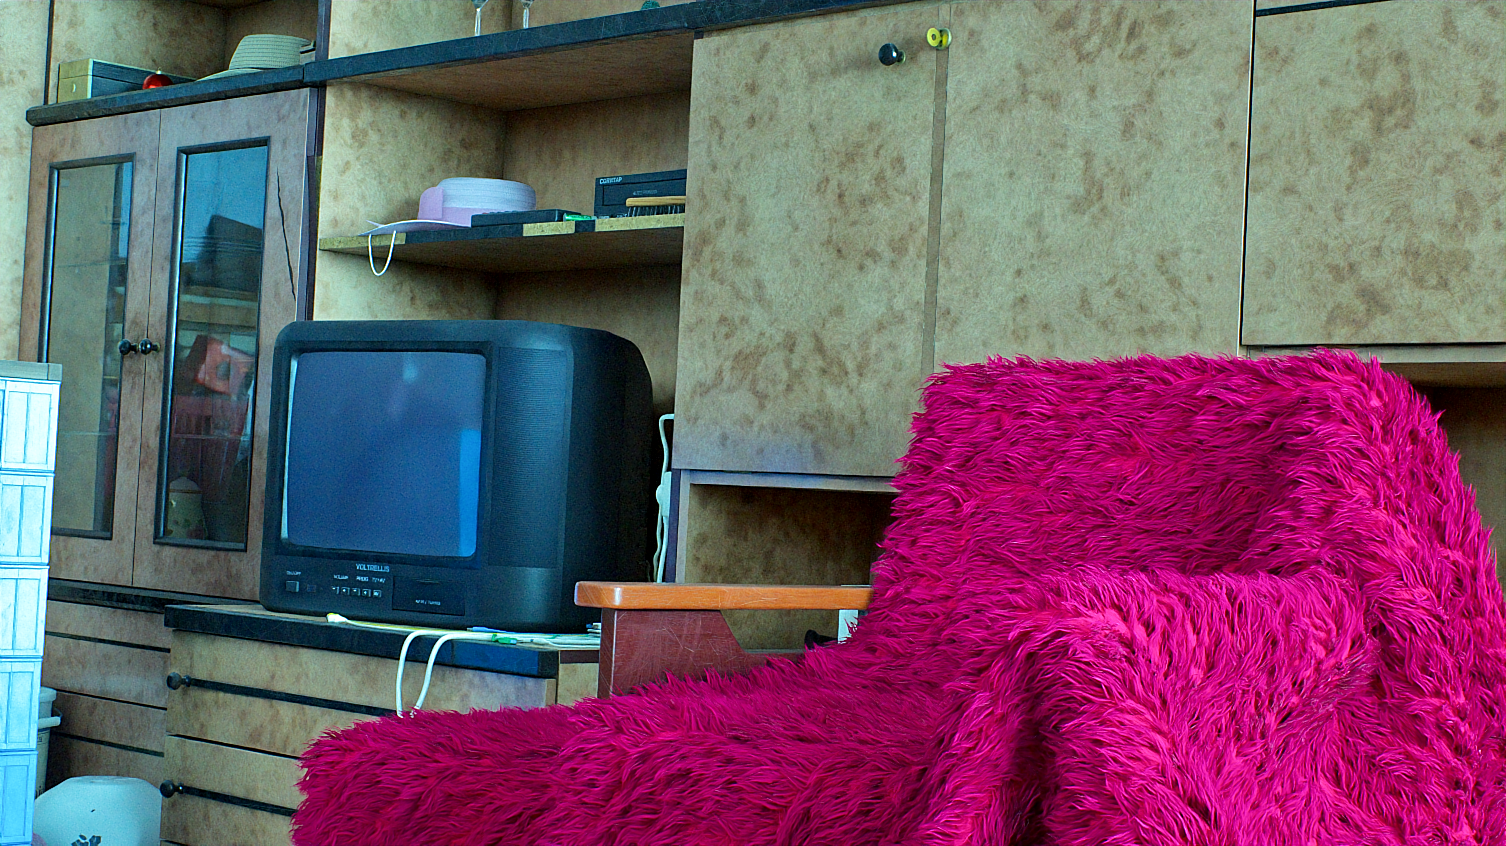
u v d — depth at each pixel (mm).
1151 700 1930
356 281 3971
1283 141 2627
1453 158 2484
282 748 3519
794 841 2159
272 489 3707
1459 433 2895
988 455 2639
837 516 3488
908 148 3007
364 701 3388
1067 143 2834
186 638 3714
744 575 3351
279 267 3951
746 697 2385
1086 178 2811
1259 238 2641
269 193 3985
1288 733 2129
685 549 3270
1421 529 2292
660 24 3320
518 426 3440
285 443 3687
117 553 4244
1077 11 2836
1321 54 2601
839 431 3059
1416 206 2510
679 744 2285
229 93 4071
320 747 2791
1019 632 1985
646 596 2416
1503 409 2857
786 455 3121
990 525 2605
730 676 2534
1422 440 2392
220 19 4824
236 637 3624
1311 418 2352
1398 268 2520
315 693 3470
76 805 3801
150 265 4228
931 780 2031
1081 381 2594
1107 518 2512
